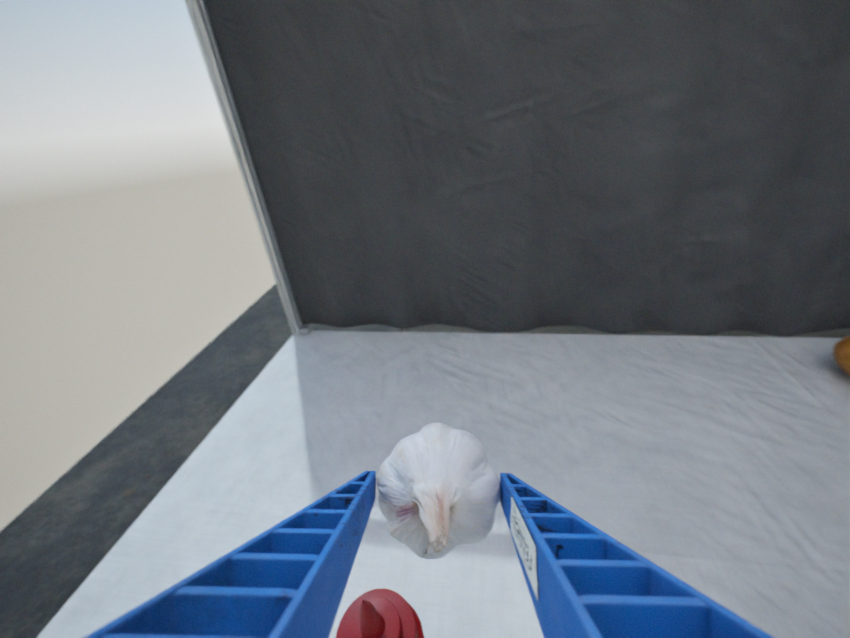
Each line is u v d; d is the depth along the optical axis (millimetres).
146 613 68
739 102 542
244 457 552
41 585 1131
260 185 718
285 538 98
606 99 573
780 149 558
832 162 562
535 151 608
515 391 630
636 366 661
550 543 97
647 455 501
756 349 676
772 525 411
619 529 420
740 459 485
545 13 518
